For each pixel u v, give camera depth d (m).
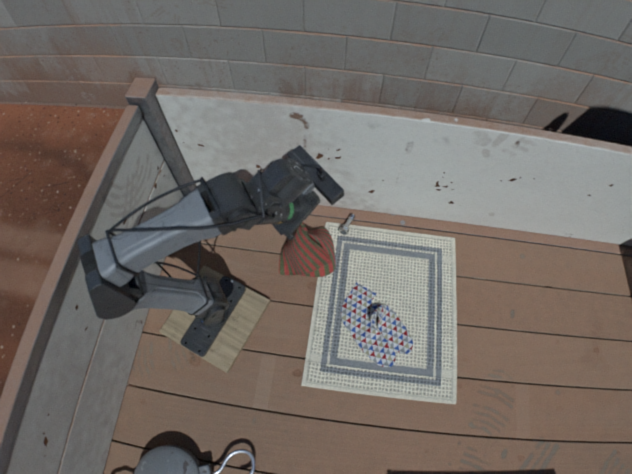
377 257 1.040
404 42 1.713
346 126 0.815
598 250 1.058
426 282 1.009
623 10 1.355
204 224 0.555
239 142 0.910
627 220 0.953
